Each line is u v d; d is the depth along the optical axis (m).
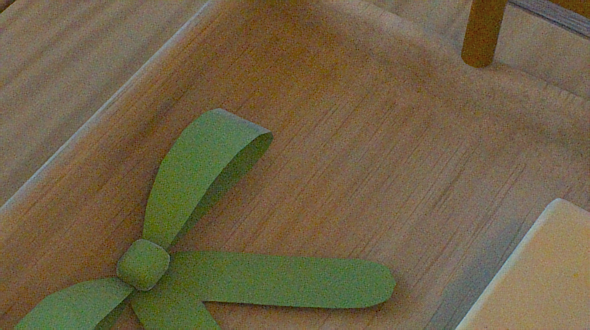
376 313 0.324
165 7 0.397
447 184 0.352
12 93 0.370
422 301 0.328
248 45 0.377
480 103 0.362
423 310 0.326
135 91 0.339
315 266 0.329
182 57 0.351
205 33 0.357
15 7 0.392
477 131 0.364
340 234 0.339
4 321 0.314
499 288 0.296
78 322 0.300
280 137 0.358
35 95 0.370
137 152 0.347
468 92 0.362
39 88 0.372
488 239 0.342
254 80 0.371
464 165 0.357
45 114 0.366
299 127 0.361
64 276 0.324
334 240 0.338
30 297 0.319
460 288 0.331
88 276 0.325
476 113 0.364
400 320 0.324
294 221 0.341
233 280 0.324
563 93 0.351
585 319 0.293
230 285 0.323
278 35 0.380
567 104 0.349
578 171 0.356
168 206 0.329
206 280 0.324
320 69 0.376
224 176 0.344
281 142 0.357
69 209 0.330
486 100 0.360
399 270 0.333
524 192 0.353
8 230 0.310
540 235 0.307
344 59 0.375
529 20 0.405
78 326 0.300
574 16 1.554
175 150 0.335
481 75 0.356
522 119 0.358
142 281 0.317
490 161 0.359
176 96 0.356
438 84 0.365
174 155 0.334
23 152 0.357
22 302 0.318
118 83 0.375
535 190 0.353
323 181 0.350
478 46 0.350
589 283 0.299
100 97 0.372
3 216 0.311
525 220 0.347
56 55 0.381
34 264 0.322
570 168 0.357
